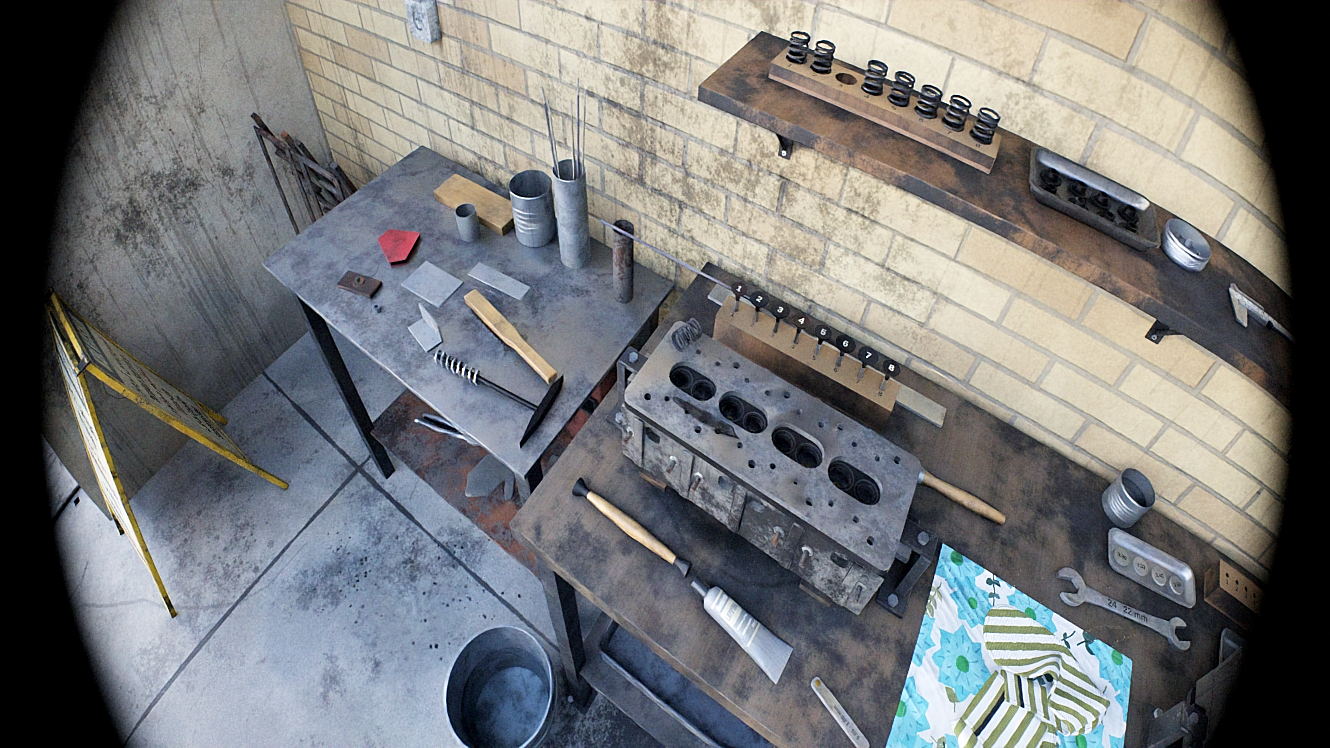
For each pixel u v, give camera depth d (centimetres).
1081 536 87.8
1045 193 64.7
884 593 80.5
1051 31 67.5
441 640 157.5
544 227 131.1
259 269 192.3
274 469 184.5
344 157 198.1
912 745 69.3
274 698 143.5
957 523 88.5
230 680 144.4
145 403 127.3
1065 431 97.3
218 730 136.3
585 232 125.3
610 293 126.0
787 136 74.5
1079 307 84.5
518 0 115.0
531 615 163.5
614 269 119.5
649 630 76.7
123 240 145.8
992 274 90.5
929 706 72.2
